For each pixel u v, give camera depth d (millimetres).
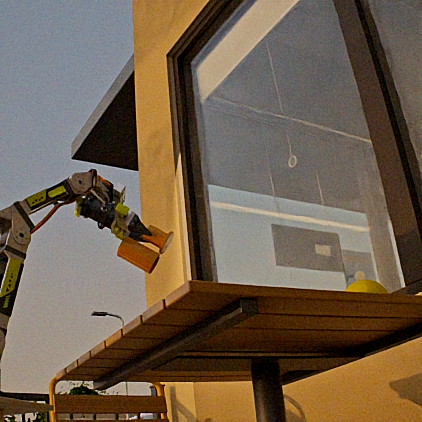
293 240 3671
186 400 2713
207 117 4473
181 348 1027
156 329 981
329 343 1234
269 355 1278
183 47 3385
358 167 4518
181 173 3168
